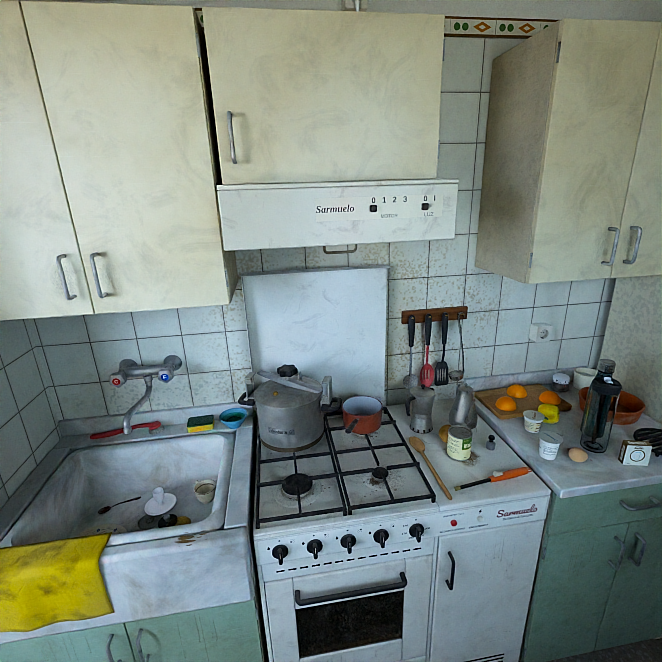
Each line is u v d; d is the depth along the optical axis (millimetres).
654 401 1426
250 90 904
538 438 1323
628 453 1172
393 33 912
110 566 937
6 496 1132
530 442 1303
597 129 1059
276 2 1125
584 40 982
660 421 1410
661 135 1093
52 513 1153
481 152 1351
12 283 955
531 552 1193
